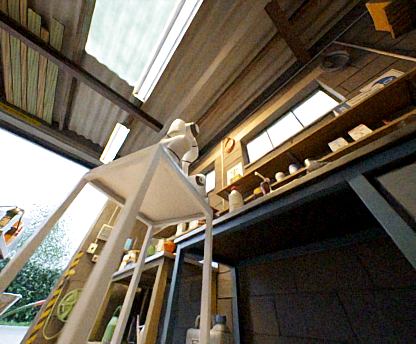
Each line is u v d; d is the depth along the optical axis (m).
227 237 1.060
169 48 2.067
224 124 3.324
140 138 3.701
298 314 0.959
